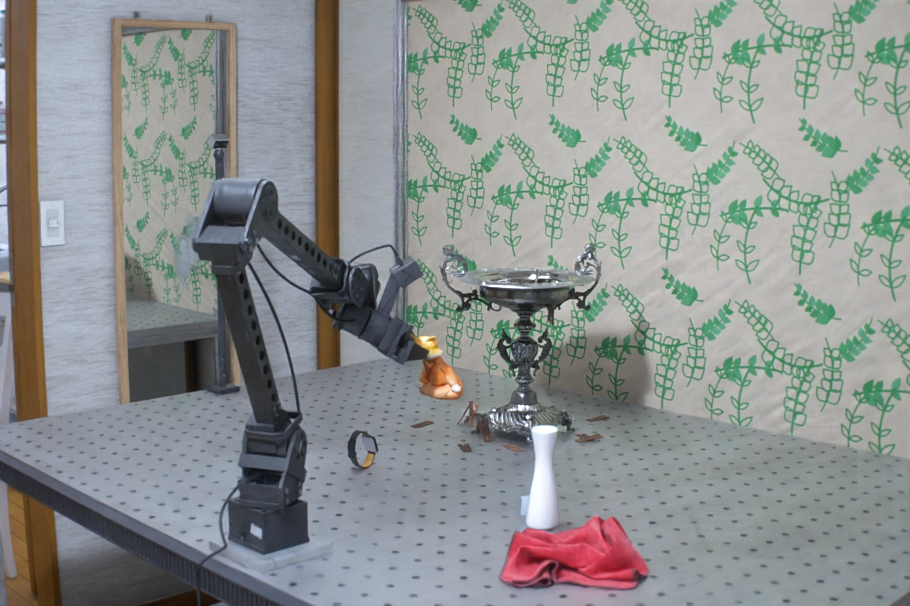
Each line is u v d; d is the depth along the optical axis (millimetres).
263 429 1829
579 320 2962
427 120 3279
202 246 1666
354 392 2977
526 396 2560
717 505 2093
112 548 3362
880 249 2368
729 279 2640
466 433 2593
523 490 2191
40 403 3155
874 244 2377
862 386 2425
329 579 1752
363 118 3641
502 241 3122
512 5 3017
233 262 1675
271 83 3584
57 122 3116
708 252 2673
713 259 2665
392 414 2757
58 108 3113
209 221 1704
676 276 2742
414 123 3316
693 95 2659
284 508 1822
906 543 1871
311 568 1795
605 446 2488
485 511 2071
